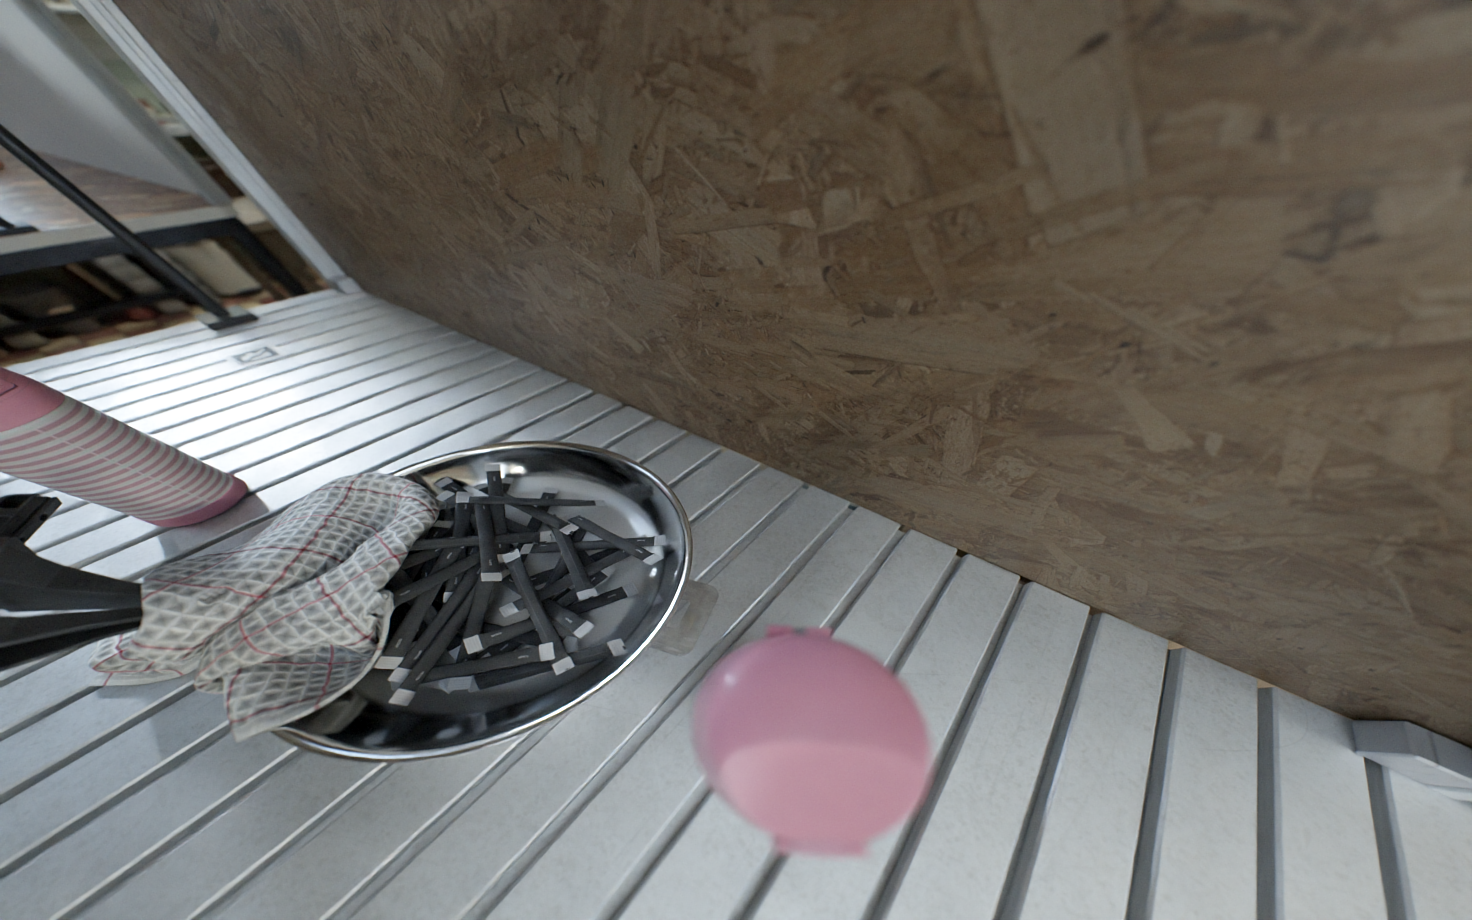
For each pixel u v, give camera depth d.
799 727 0.103
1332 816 0.225
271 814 0.223
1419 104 0.106
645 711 0.259
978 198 0.168
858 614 0.305
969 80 0.145
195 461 0.351
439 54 0.260
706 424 0.422
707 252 0.261
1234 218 0.136
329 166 0.450
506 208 0.338
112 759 0.240
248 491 0.388
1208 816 0.225
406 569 0.290
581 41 0.207
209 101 0.492
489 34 0.231
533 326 0.469
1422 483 0.159
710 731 0.107
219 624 0.226
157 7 0.399
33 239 0.835
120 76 2.078
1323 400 0.157
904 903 0.201
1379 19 0.101
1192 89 0.122
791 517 0.370
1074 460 0.231
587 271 0.341
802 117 0.180
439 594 0.295
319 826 0.227
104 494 0.308
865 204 0.192
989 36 0.135
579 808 0.234
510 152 0.289
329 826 0.219
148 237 0.944
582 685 0.243
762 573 0.329
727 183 0.221
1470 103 0.102
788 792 0.099
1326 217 0.126
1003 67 0.139
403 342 0.592
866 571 0.344
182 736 0.248
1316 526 0.190
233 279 2.453
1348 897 0.203
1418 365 0.138
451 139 0.312
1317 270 0.134
